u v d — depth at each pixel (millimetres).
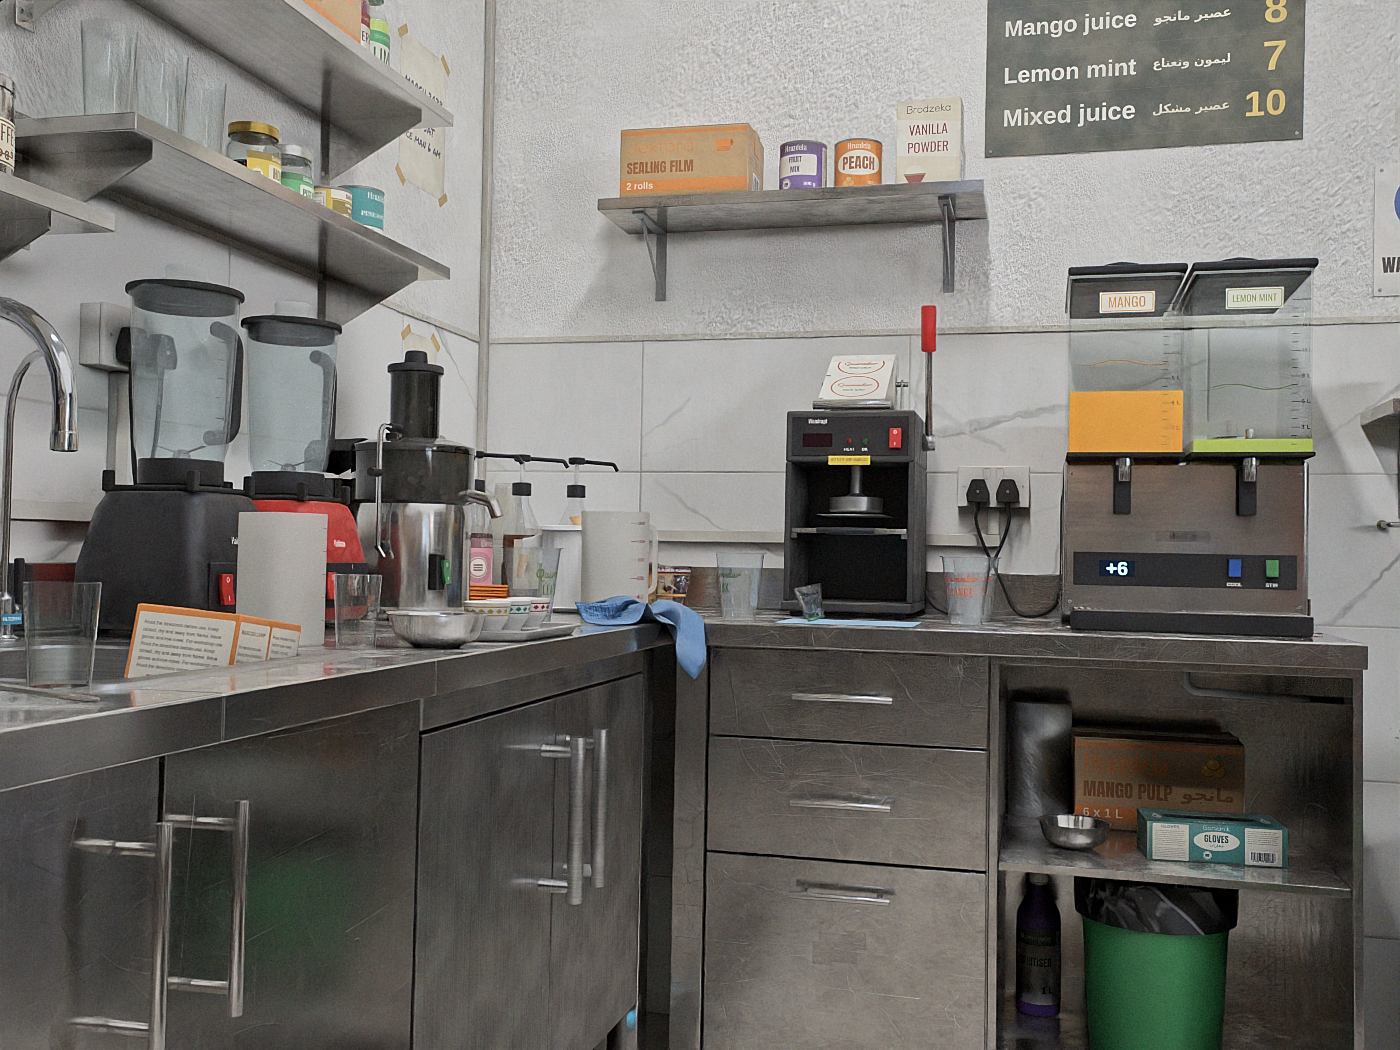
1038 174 2835
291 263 2335
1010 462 2831
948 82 2888
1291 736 2598
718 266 3001
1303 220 2705
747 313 2981
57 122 1636
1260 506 2353
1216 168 2749
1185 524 2382
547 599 1893
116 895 989
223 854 1115
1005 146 2850
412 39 2775
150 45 1976
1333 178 2694
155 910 974
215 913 1106
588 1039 2022
